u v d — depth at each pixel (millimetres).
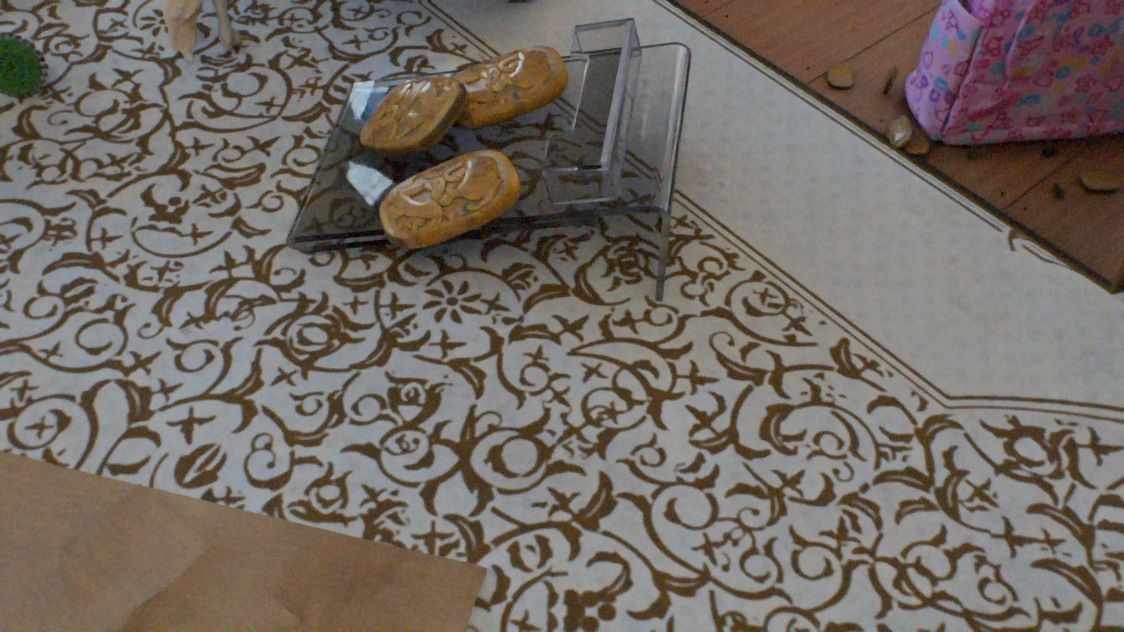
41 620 374
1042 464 432
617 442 431
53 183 508
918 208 509
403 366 450
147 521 399
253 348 453
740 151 536
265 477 415
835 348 464
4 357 445
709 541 406
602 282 483
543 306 473
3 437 422
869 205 512
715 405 444
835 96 1796
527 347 459
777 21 1917
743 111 550
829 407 445
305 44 578
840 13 1938
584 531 406
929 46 1669
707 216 511
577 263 489
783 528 410
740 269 490
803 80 1818
